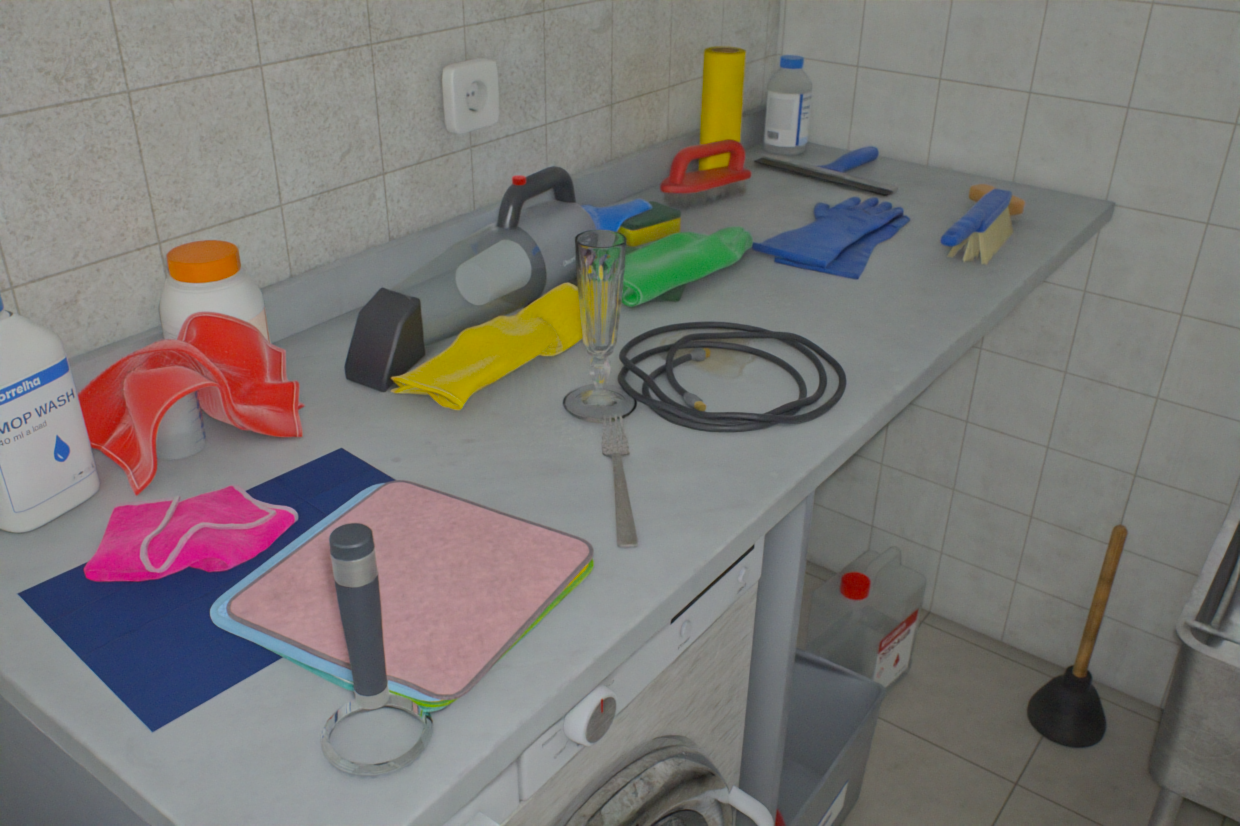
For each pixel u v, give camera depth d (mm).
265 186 1177
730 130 1716
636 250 1377
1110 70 1642
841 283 1391
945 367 1239
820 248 1457
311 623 789
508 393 1122
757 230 1560
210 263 1029
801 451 1028
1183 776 1478
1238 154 1582
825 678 1767
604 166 1618
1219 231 1637
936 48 1787
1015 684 2058
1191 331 1717
